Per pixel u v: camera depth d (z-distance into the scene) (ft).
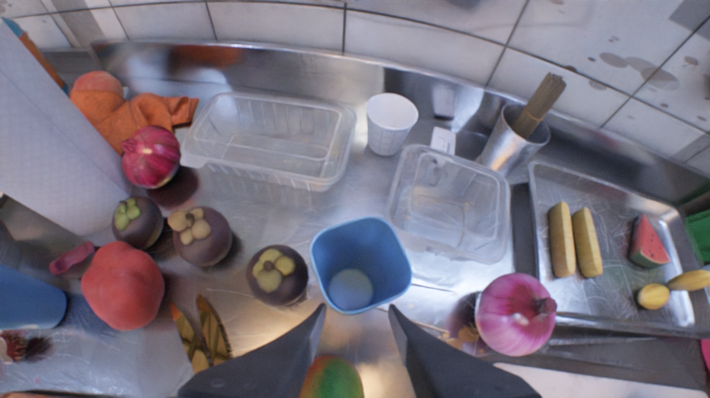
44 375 0.659
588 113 1.012
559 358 0.784
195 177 1.098
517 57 0.935
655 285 0.833
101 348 0.739
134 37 1.245
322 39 1.114
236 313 0.850
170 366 0.743
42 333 0.728
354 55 1.119
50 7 1.090
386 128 0.998
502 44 0.912
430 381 0.274
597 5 0.656
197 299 0.851
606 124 1.017
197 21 1.121
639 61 0.736
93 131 0.836
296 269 0.778
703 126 0.801
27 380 0.639
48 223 0.949
